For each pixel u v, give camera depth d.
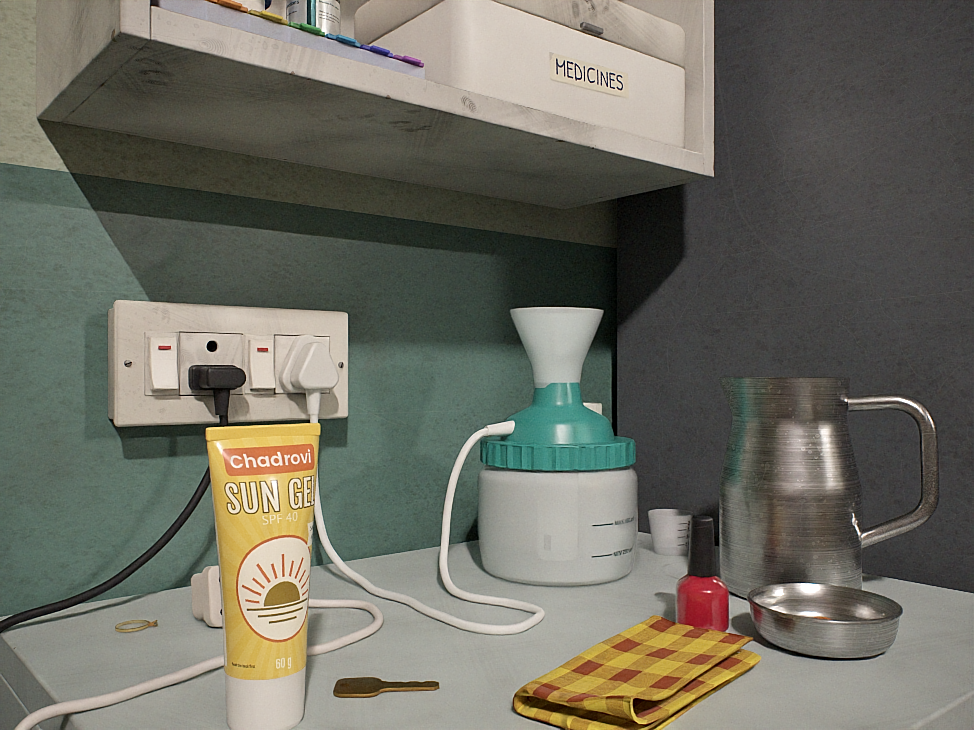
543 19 0.619
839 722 0.372
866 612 0.500
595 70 0.652
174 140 0.616
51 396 0.570
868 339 0.686
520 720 0.374
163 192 0.617
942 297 0.642
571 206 0.859
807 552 0.550
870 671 0.436
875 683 0.419
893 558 0.670
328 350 0.635
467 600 0.570
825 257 0.714
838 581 0.553
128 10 0.424
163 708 0.388
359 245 0.722
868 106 0.686
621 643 0.439
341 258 0.711
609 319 0.921
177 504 0.623
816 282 0.720
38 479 0.565
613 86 0.665
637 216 0.871
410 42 0.622
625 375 0.884
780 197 0.746
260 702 0.357
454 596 0.584
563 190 0.784
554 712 0.369
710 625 0.493
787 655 0.461
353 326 0.718
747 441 0.577
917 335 0.656
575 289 0.887
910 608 0.553
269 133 0.598
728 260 0.787
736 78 0.781
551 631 0.504
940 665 0.445
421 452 0.762
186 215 0.628
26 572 0.560
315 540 0.695
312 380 0.625
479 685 0.417
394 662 0.450
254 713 0.357
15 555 0.556
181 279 0.626
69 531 0.577
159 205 0.615
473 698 0.400
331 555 0.624
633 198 0.876
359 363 0.722
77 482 0.580
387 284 0.740
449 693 0.406
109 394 0.589
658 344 0.850
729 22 0.786
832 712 0.383
